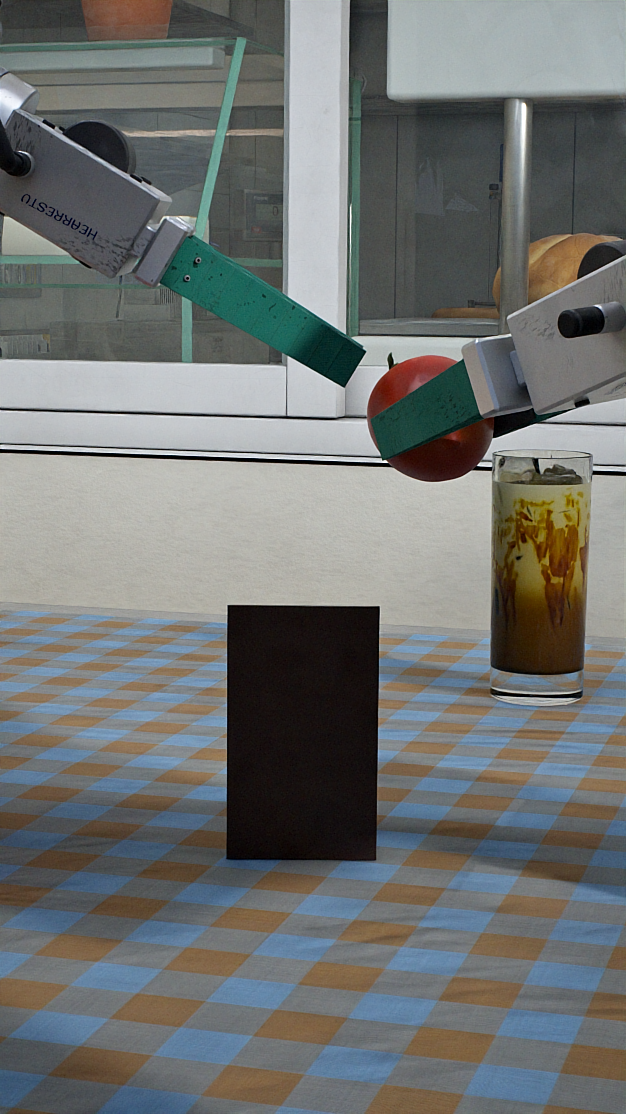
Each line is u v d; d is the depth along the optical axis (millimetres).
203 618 1596
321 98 1634
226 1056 688
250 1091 658
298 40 1633
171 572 1683
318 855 922
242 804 919
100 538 1699
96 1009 731
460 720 1225
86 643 1475
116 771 1088
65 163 845
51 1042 699
